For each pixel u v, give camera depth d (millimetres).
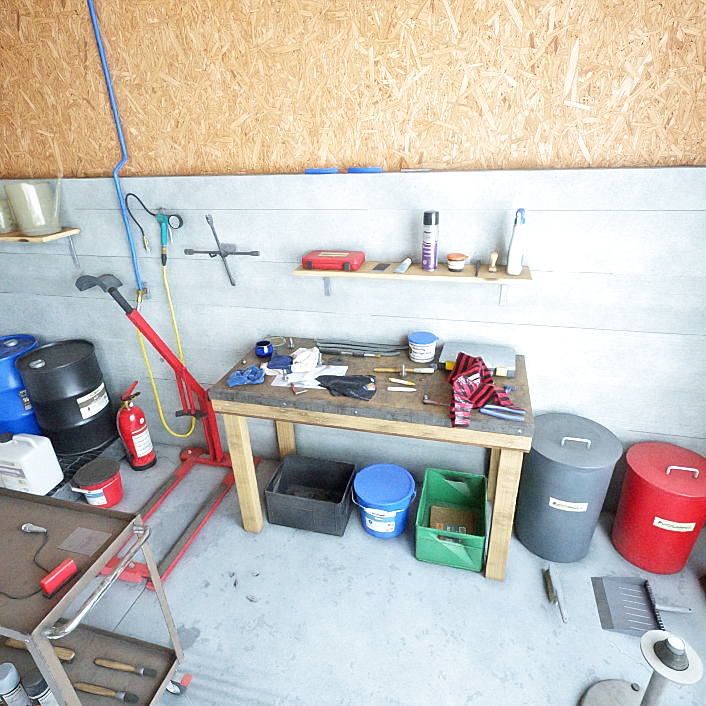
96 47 2160
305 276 2272
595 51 1690
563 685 1659
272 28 1934
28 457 2327
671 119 1716
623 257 1865
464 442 1747
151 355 2755
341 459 2713
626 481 2047
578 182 1795
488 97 1837
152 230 2388
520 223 1796
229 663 1773
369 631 1864
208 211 2258
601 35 1666
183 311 2556
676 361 1984
